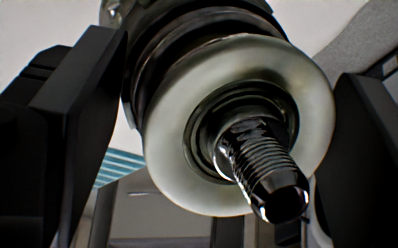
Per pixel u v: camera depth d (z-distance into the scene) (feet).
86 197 0.264
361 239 0.235
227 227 6.479
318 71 0.287
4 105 0.185
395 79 5.557
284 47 0.275
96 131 0.259
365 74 6.123
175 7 0.328
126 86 0.342
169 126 0.280
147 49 0.326
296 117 0.302
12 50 1.435
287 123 0.311
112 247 6.382
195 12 0.323
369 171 0.242
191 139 0.292
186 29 0.310
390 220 0.217
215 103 0.285
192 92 0.275
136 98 0.318
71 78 0.233
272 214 0.249
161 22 0.327
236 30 0.339
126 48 0.321
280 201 0.259
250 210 0.322
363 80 0.300
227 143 0.278
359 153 0.260
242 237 7.027
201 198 0.309
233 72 0.276
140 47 0.332
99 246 6.706
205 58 0.267
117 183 6.734
